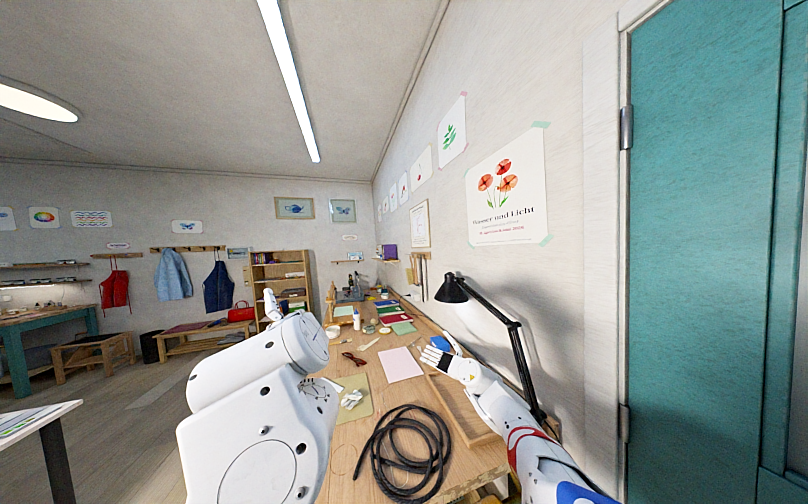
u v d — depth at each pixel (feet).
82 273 6.409
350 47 3.054
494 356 2.205
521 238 1.739
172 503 2.701
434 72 2.935
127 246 6.701
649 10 0.947
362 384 2.191
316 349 0.604
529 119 1.582
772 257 0.741
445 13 2.548
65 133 4.824
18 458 3.412
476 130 2.178
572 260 1.369
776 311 0.741
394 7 2.570
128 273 6.742
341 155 6.503
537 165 1.545
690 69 0.867
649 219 1.019
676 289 0.955
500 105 1.842
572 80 1.281
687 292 0.924
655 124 0.974
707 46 0.824
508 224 1.859
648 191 1.014
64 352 6.360
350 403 1.915
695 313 0.908
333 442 1.547
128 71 3.298
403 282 5.478
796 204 0.694
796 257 0.702
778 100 0.706
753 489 0.809
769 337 0.758
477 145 2.183
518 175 1.713
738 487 0.841
